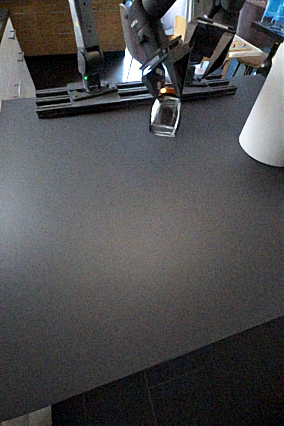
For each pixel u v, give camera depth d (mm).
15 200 519
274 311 390
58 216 496
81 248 451
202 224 497
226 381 982
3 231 468
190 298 398
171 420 898
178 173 595
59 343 349
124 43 3067
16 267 421
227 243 470
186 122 748
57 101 759
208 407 927
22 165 592
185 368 1005
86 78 715
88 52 643
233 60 3325
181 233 481
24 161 602
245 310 389
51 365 332
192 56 736
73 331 360
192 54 731
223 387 969
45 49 2876
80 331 360
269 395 957
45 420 728
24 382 319
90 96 752
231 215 516
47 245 452
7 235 462
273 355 1048
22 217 491
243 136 657
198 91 814
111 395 939
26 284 403
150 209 518
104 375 327
